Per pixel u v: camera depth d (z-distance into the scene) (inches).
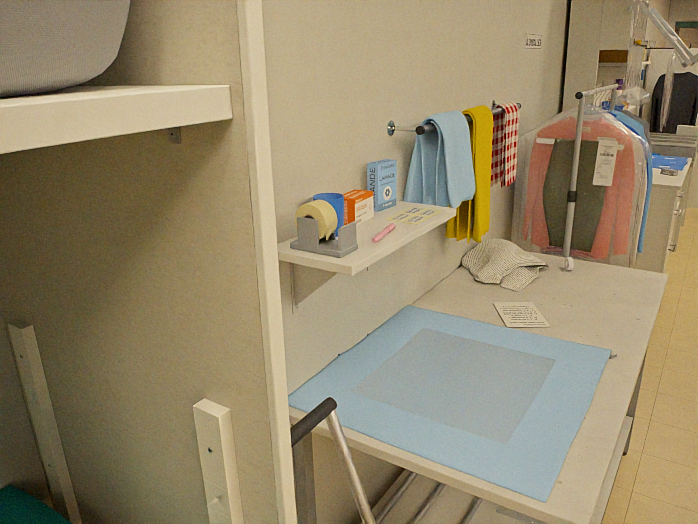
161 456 28.67
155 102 16.50
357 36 61.50
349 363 67.91
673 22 318.85
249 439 24.12
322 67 57.27
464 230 87.12
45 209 27.81
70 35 15.93
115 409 29.87
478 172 81.56
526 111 116.96
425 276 87.38
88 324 28.76
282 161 54.54
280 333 21.91
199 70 19.47
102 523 35.47
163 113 16.80
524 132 118.10
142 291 25.22
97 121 15.05
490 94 97.98
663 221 158.64
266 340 21.62
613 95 122.63
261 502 25.04
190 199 21.66
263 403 22.87
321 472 70.71
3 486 36.13
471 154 76.63
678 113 255.80
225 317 22.58
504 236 118.07
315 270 57.02
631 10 122.15
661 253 161.38
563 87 139.61
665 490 94.67
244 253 20.90
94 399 30.86
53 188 26.84
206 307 23.05
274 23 50.36
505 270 90.80
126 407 29.14
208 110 18.25
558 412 57.54
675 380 126.93
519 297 85.36
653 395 121.65
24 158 27.54
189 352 24.62
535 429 55.08
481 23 89.65
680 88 252.41
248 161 19.46
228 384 23.77
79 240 26.89
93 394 30.75
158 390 26.93
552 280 91.41
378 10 64.11
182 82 20.08
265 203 19.92
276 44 51.05
